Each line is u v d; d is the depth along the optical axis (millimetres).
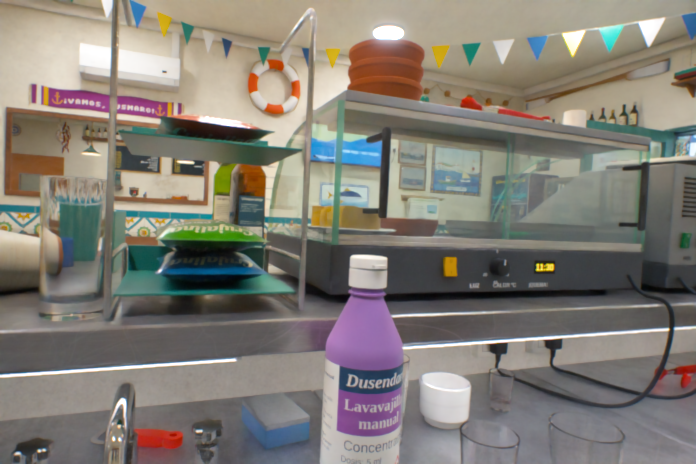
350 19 3947
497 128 687
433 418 659
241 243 528
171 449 570
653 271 869
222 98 4434
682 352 1155
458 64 4937
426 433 646
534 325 633
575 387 863
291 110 4692
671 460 602
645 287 945
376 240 620
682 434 682
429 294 721
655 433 681
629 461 594
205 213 4425
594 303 709
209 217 4439
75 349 426
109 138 448
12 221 3847
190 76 4317
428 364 892
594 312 675
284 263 824
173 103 4264
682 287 864
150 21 4104
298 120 4724
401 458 575
